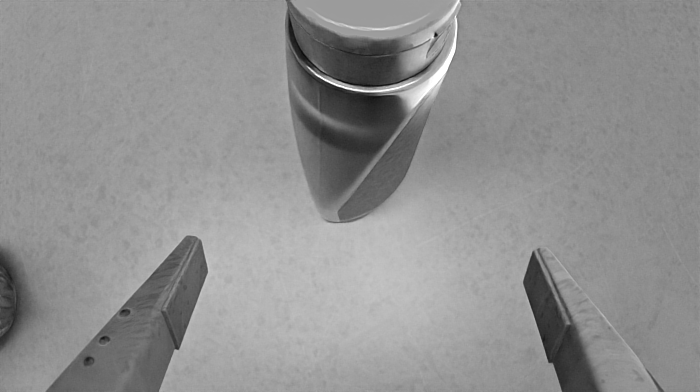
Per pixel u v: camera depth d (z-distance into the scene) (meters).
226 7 0.331
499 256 0.290
